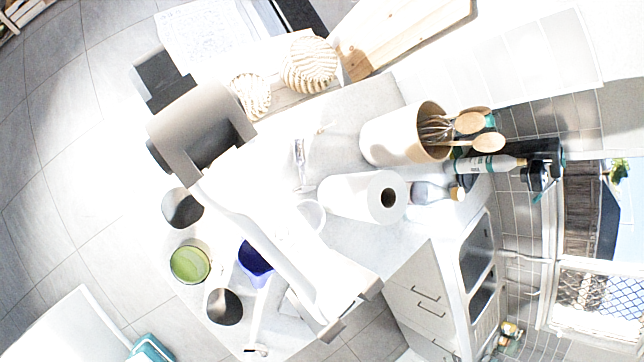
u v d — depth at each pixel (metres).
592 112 0.482
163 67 0.158
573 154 0.631
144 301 1.068
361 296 0.237
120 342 0.894
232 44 1.312
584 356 0.699
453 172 0.832
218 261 0.515
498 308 1.248
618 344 0.448
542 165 0.594
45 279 0.709
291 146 0.599
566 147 0.649
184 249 0.409
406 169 0.777
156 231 0.450
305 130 0.616
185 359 1.146
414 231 0.796
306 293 0.192
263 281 0.447
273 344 0.568
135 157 0.527
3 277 0.467
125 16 0.944
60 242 0.808
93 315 0.809
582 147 0.579
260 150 0.165
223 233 0.523
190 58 1.196
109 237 0.991
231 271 0.528
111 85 0.971
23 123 0.627
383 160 0.634
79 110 0.873
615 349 0.451
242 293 0.538
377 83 0.727
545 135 0.720
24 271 0.608
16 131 0.594
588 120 0.511
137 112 0.523
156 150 0.137
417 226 0.803
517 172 0.930
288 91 0.732
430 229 0.836
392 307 1.680
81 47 0.814
